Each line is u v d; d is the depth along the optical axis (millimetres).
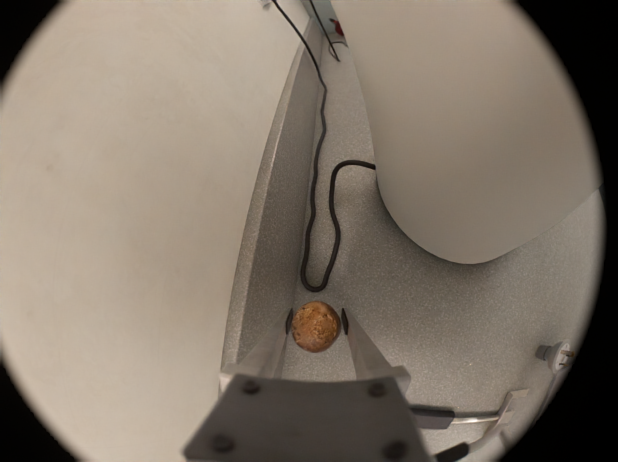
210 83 137
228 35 145
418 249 190
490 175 50
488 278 134
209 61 131
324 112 340
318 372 185
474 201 69
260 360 84
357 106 310
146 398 70
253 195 192
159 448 54
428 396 115
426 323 156
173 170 116
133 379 69
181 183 122
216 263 151
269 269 188
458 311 142
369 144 269
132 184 89
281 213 212
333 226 250
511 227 60
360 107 306
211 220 148
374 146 154
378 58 59
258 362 82
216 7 118
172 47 93
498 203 56
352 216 243
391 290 189
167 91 102
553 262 74
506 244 77
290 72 276
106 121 68
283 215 216
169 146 111
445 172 75
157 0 59
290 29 302
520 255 114
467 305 138
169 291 110
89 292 61
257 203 186
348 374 170
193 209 132
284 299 213
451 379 111
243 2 154
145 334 87
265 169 199
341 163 222
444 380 115
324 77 395
